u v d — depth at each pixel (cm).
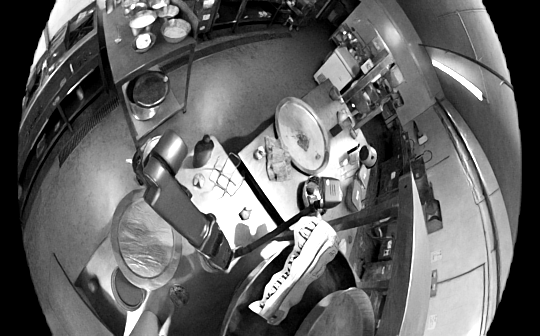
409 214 23.0
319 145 126.1
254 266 77.9
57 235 43.2
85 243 71.6
